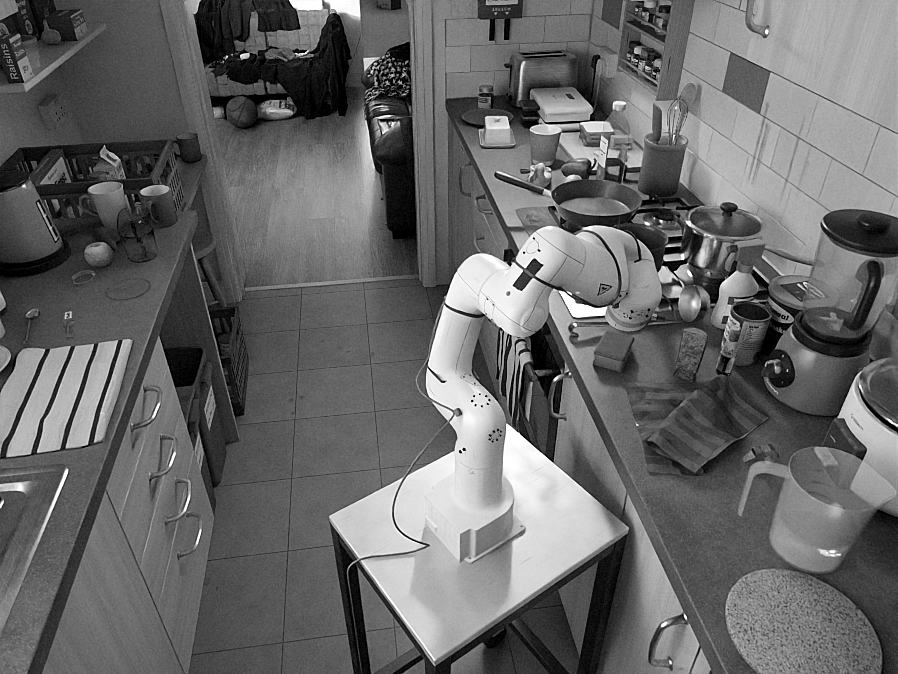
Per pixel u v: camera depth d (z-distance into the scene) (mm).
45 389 1327
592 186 1936
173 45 2619
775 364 1246
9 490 1129
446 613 1075
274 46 5789
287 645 1867
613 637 1398
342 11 5978
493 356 2470
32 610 944
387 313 3210
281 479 2363
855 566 991
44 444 1204
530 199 2048
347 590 1327
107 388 1323
